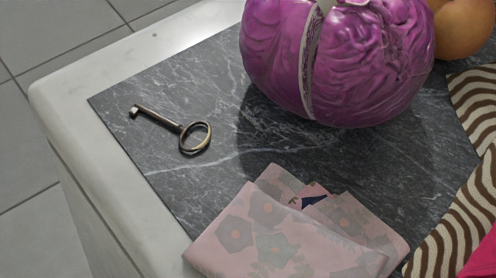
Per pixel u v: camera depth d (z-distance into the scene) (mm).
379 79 507
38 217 1469
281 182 570
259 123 609
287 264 518
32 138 1576
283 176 573
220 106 616
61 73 628
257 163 586
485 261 528
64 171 660
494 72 647
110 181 570
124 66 636
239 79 634
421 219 568
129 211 556
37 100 613
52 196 1499
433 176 591
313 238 530
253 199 546
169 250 541
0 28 1747
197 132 599
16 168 1530
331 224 544
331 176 584
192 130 600
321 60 510
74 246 1440
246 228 536
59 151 620
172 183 570
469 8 606
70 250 1434
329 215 552
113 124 598
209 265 515
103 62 637
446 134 616
